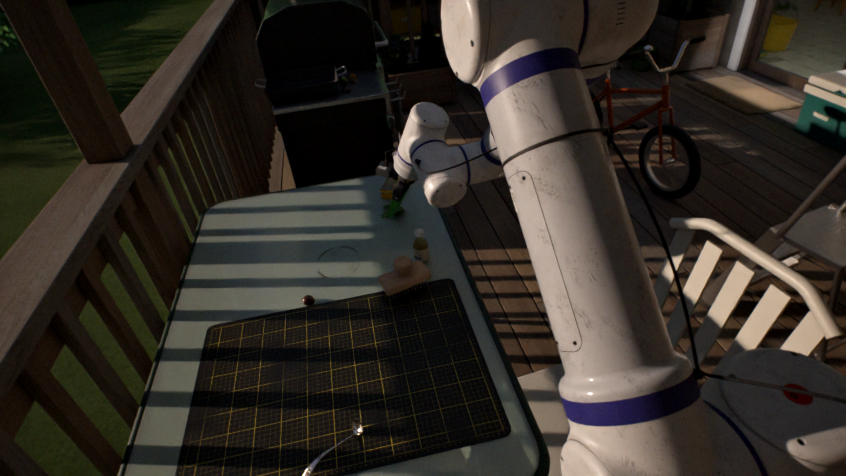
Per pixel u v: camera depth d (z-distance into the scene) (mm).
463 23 610
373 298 1201
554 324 610
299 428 929
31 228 986
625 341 554
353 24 2032
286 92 1856
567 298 580
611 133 2871
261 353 1090
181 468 885
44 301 799
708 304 2018
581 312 570
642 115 2674
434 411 932
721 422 572
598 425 557
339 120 1903
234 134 2494
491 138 1075
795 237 1685
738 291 1072
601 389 554
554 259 585
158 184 1405
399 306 1170
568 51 600
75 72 1095
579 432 586
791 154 2966
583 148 577
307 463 870
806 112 3092
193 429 948
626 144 3261
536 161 586
